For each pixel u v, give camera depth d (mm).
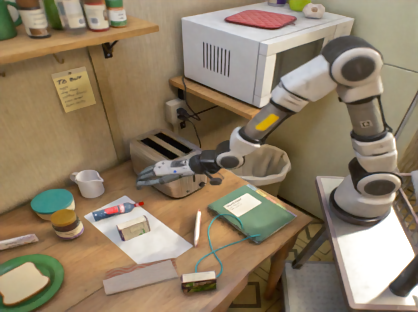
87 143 1231
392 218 1063
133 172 1345
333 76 704
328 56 704
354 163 981
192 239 1091
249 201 1215
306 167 1885
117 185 1281
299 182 1992
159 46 1208
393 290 857
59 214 1029
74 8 771
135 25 908
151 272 986
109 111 1211
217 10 1298
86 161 1274
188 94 1448
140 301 917
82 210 1172
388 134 848
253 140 827
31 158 1111
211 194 1262
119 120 1272
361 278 886
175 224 1139
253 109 1153
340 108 1536
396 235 1008
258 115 806
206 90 1255
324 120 1631
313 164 1837
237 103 1183
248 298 1652
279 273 1429
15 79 942
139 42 1144
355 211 1004
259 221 1142
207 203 1223
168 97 1378
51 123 1090
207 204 1219
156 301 919
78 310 890
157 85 1303
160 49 1219
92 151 1267
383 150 854
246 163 1947
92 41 822
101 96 1155
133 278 967
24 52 732
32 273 949
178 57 1296
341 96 768
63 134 1143
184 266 1010
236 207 1189
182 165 901
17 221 1122
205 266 1012
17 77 943
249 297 1657
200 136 1673
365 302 832
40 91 1008
